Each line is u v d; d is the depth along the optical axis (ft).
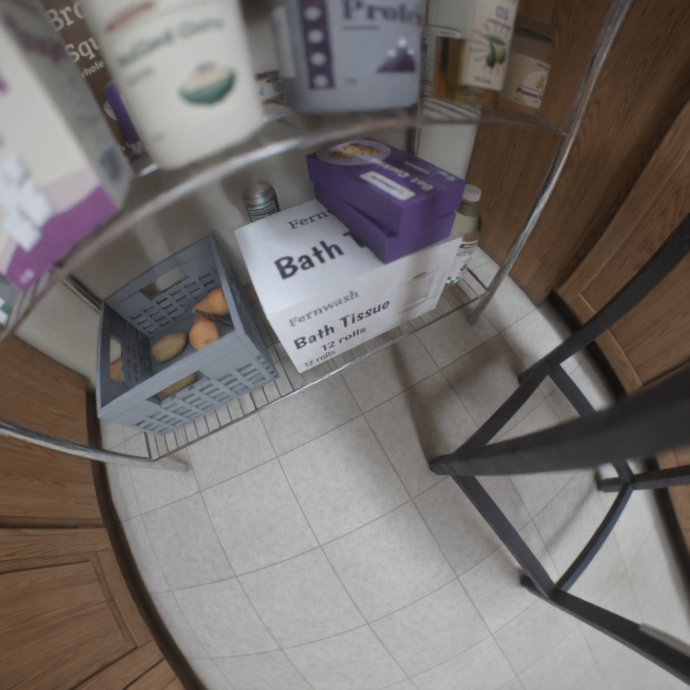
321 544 1.584
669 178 0.505
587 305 1.638
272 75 0.613
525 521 1.490
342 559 1.526
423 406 1.973
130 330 1.615
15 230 0.248
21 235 0.268
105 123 0.337
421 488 1.710
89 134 0.272
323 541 1.593
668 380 0.219
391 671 1.029
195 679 0.907
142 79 0.227
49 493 0.950
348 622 1.290
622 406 0.330
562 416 1.804
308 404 2.046
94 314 1.561
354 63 0.386
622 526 1.218
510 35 0.300
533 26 0.268
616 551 1.121
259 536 1.620
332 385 2.101
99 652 0.461
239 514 1.696
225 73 0.308
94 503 1.354
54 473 1.090
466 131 1.746
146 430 1.363
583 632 0.815
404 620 1.265
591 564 1.152
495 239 2.397
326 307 1.211
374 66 0.396
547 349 2.085
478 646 1.042
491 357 2.100
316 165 1.106
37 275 0.369
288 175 1.593
